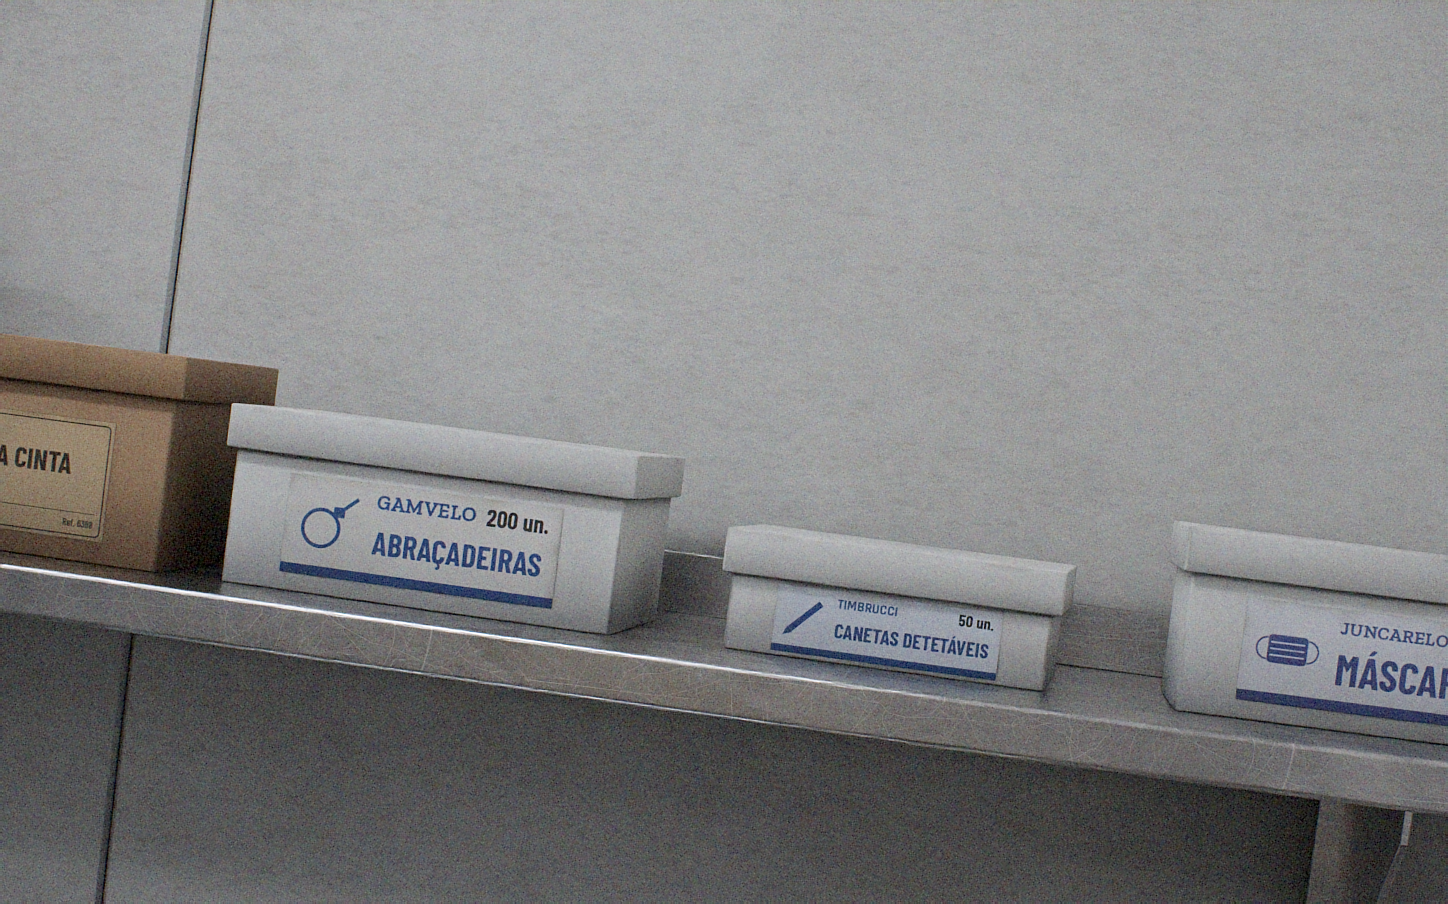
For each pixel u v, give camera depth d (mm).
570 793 1526
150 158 1558
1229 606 1264
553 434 1528
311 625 1232
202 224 1554
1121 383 1490
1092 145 1493
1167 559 1487
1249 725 1235
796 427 1512
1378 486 1473
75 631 1562
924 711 1198
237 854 1549
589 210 1527
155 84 1558
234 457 1419
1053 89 1496
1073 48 1495
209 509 1385
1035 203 1497
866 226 1508
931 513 1502
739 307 1516
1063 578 1273
